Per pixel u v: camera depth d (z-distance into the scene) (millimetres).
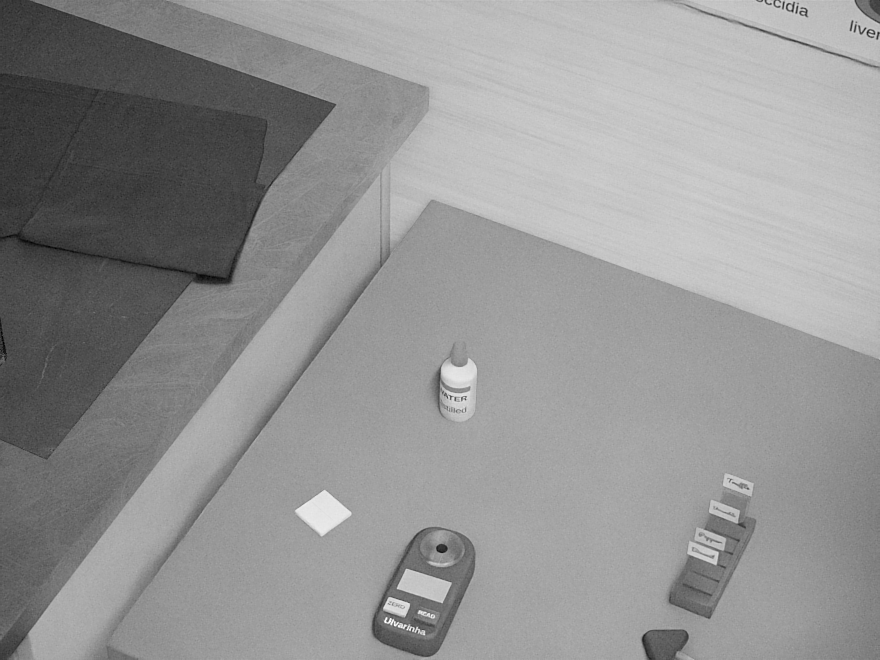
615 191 1948
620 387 1898
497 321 1953
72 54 1993
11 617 1541
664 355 1926
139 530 1799
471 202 2049
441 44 1926
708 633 1711
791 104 1782
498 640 1704
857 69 1724
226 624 1710
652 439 1856
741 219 1898
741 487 1730
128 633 1702
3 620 1539
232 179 1867
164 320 1754
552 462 1836
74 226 1811
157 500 1813
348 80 1973
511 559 1762
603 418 1872
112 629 1818
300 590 1736
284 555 1760
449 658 1691
